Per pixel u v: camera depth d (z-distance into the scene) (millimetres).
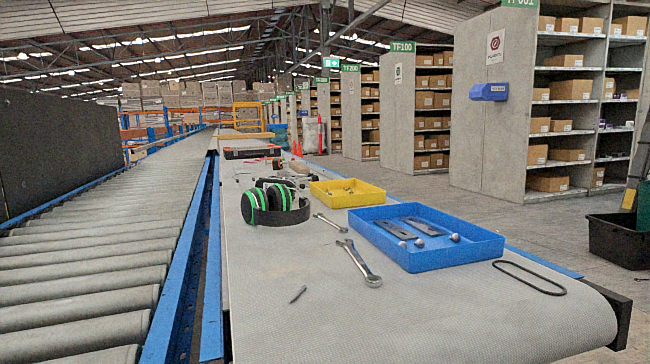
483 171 4323
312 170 1763
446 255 584
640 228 2365
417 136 5864
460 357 410
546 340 446
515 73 3736
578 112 4125
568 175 4313
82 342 456
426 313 458
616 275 2128
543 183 4021
